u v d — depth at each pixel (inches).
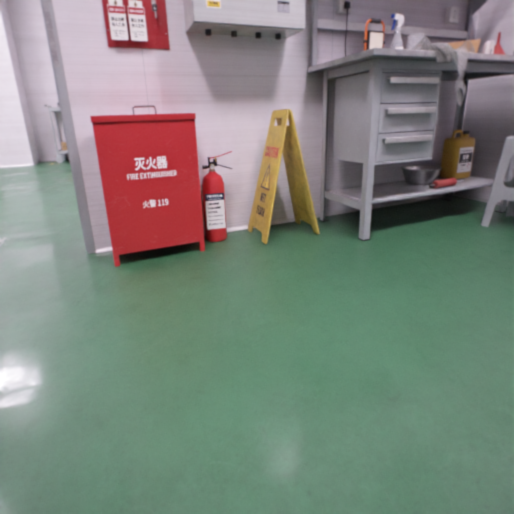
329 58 82.44
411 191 81.57
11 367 38.81
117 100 67.22
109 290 55.96
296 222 87.91
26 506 24.52
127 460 27.60
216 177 73.08
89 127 66.53
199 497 24.69
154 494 25.00
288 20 67.79
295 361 38.10
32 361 39.67
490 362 36.87
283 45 77.27
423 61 68.27
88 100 65.32
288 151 77.50
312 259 65.21
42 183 164.24
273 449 28.07
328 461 26.93
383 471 26.02
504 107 93.67
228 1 62.64
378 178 97.73
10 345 42.74
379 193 80.72
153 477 26.20
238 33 70.96
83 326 46.21
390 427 29.65
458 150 91.55
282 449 28.04
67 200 124.74
